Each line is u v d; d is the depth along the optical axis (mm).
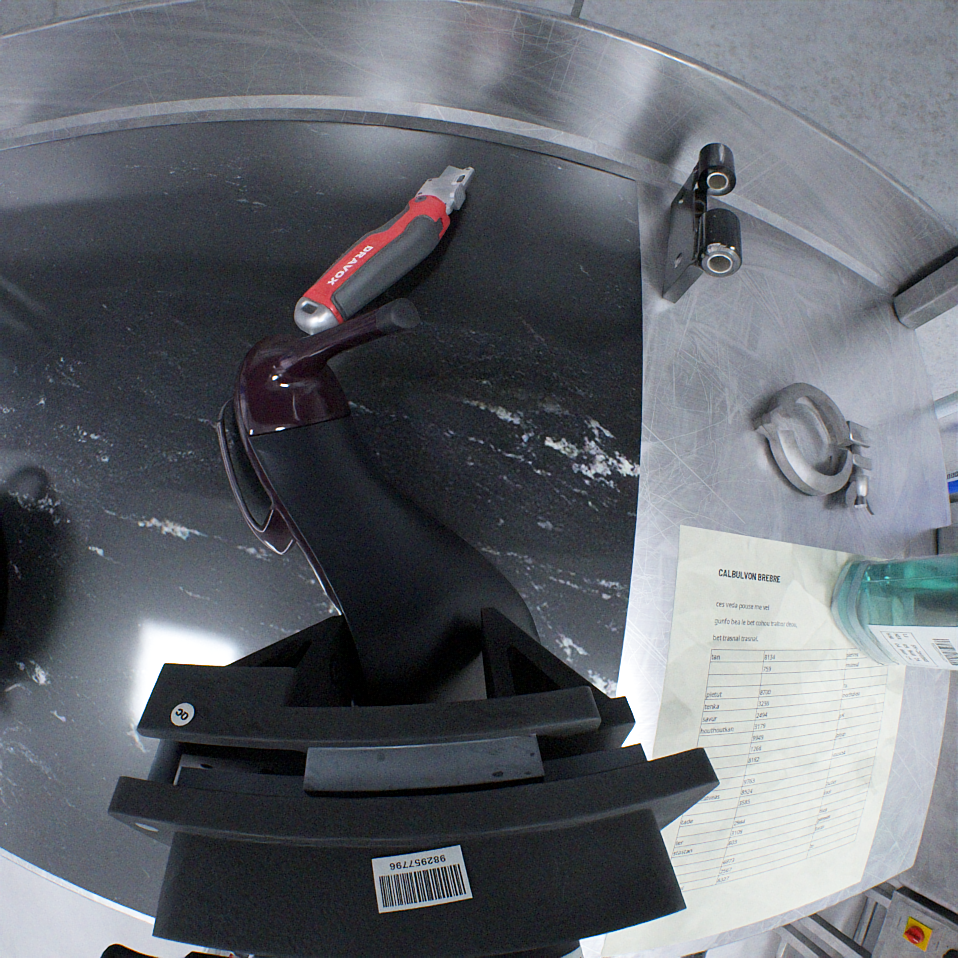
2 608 142
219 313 197
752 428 235
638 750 68
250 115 235
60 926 579
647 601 201
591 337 228
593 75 205
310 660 89
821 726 200
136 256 197
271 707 66
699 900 166
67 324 180
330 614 176
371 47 196
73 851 119
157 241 201
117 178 207
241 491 181
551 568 196
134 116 218
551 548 198
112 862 124
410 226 194
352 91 231
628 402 222
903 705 214
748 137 220
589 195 257
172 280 197
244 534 177
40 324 177
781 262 281
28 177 196
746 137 221
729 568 212
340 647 108
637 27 173
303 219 218
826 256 295
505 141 260
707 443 226
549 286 231
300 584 177
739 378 242
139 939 639
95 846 124
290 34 180
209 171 218
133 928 647
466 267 226
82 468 168
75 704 142
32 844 113
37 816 119
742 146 229
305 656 91
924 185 201
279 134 233
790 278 278
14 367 169
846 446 244
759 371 247
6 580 146
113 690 148
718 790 183
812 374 257
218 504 178
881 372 278
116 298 189
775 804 185
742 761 189
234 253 207
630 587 200
